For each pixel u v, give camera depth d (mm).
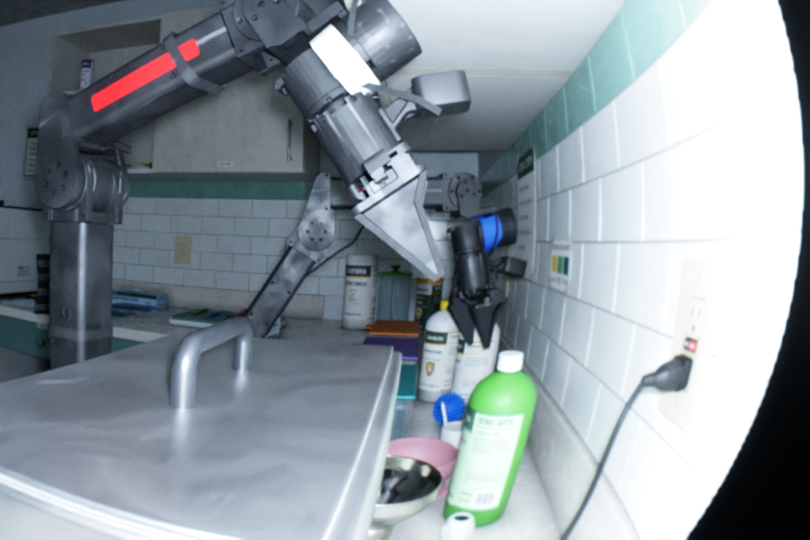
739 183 157
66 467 166
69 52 2616
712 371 157
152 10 2658
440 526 450
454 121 966
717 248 188
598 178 497
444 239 1977
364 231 2121
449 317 963
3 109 3005
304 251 830
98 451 185
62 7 2831
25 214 2399
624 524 195
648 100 327
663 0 256
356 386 284
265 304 832
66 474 160
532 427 623
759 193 126
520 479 516
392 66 400
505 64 608
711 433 123
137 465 175
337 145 405
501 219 751
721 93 179
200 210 2429
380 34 387
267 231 2292
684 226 252
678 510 114
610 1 362
